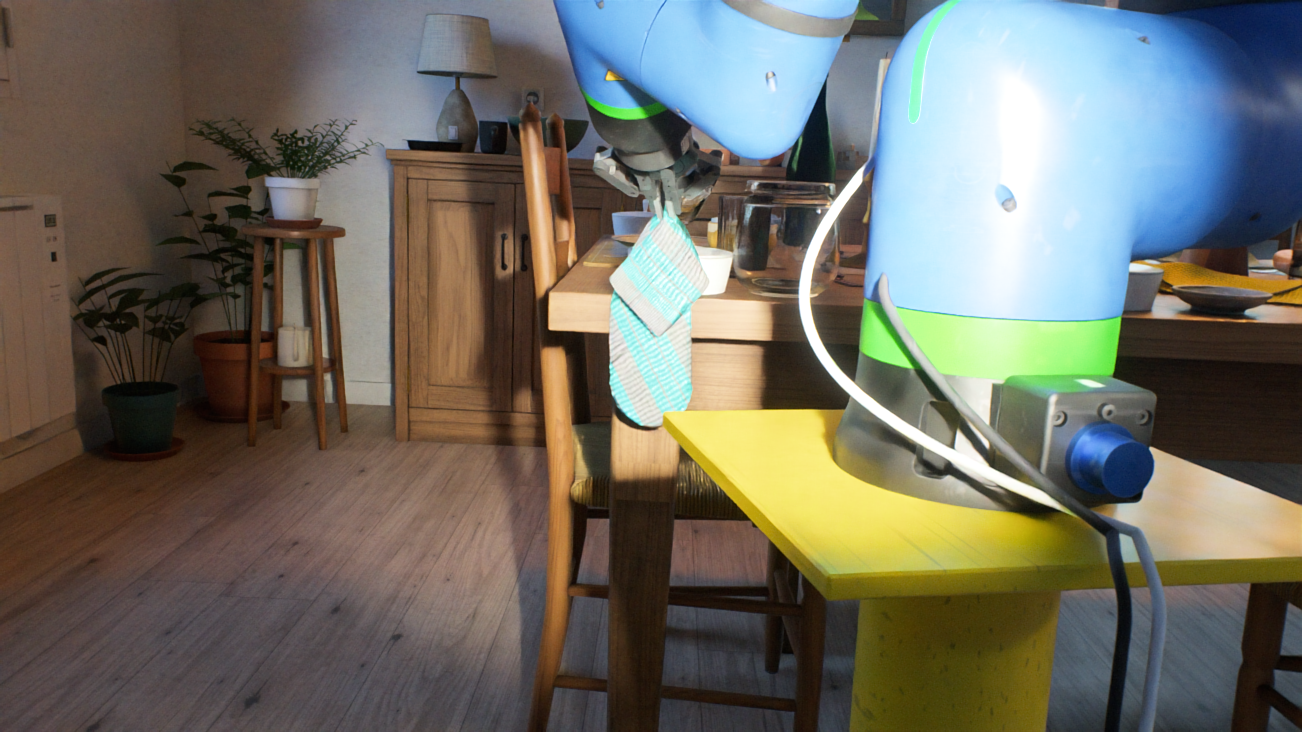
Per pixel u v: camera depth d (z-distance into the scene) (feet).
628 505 4.103
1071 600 7.730
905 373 1.875
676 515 6.161
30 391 8.792
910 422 1.868
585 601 7.305
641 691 4.271
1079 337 1.798
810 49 2.389
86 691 5.914
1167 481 2.024
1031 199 1.734
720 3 2.381
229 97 11.981
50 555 7.758
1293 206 2.097
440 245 10.654
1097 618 7.442
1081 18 1.779
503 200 10.544
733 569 7.991
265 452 10.481
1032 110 1.709
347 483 9.631
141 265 11.220
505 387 10.909
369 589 7.366
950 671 1.946
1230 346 3.769
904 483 1.859
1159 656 1.502
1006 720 1.964
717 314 3.798
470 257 10.668
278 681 6.082
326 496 9.256
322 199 12.166
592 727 5.720
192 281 12.392
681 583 7.684
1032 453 1.690
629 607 4.195
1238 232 2.109
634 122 2.965
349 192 12.141
